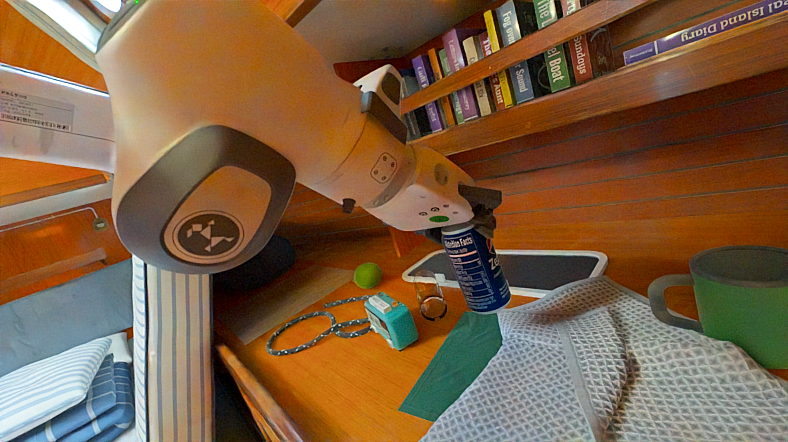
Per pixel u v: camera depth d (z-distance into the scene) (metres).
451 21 0.810
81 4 0.675
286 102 0.184
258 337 0.703
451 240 0.389
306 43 0.198
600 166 0.697
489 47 0.580
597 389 0.308
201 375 0.621
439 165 0.294
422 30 0.806
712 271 0.341
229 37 0.159
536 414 0.316
